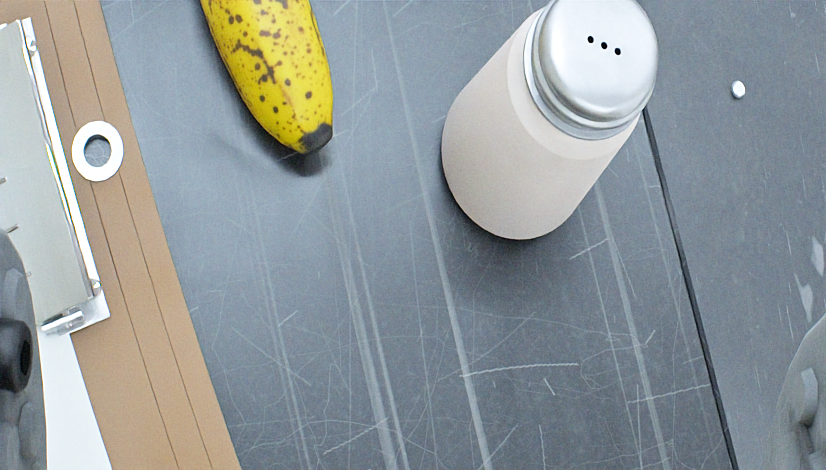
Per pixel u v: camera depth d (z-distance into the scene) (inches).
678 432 16.99
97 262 14.83
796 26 33.40
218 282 15.44
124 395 14.49
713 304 30.50
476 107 15.22
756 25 32.96
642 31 13.64
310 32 15.63
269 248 15.80
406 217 16.55
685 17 32.26
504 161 14.85
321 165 16.35
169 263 15.16
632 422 16.81
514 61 14.13
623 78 13.40
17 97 14.53
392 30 17.23
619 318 17.18
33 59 15.17
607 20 13.53
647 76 13.52
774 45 33.02
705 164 31.45
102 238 14.94
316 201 16.19
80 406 14.21
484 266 16.73
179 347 14.91
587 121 13.40
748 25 32.87
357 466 15.39
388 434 15.65
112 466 14.19
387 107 16.89
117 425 14.35
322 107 15.63
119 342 14.65
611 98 13.29
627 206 17.69
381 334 15.99
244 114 16.17
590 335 16.96
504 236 16.65
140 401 14.54
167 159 15.64
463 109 15.85
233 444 14.92
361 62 16.94
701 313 30.34
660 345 17.27
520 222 16.10
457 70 17.39
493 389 16.29
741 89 32.12
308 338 15.65
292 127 15.47
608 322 17.10
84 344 14.48
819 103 33.08
